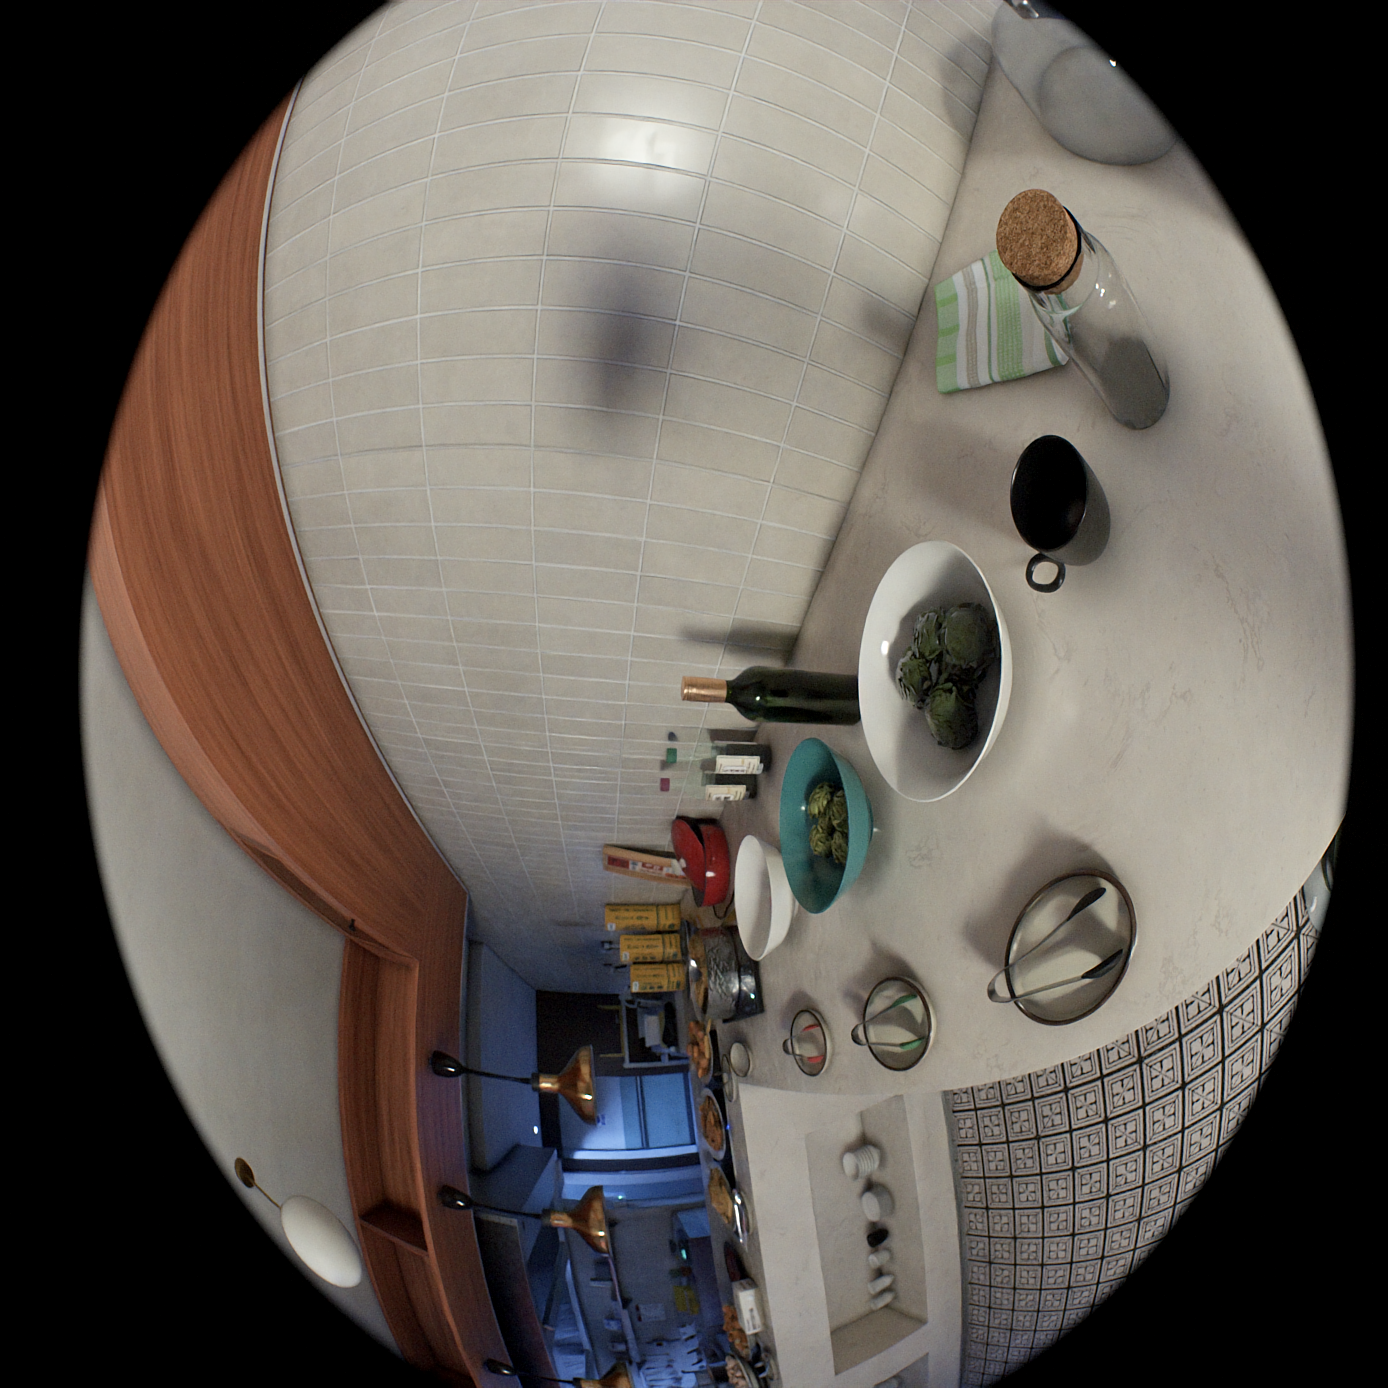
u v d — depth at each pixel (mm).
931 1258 571
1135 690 221
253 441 308
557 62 185
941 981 413
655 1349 1056
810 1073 649
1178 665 174
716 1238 1040
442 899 1433
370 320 350
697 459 643
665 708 1037
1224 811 111
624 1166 3441
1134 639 223
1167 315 110
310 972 712
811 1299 516
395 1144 734
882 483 624
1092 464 254
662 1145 4553
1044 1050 236
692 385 561
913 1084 406
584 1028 4504
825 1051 610
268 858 532
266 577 430
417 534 618
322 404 393
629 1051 4480
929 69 185
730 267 448
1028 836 331
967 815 424
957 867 427
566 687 941
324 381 371
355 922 804
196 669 235
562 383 523
